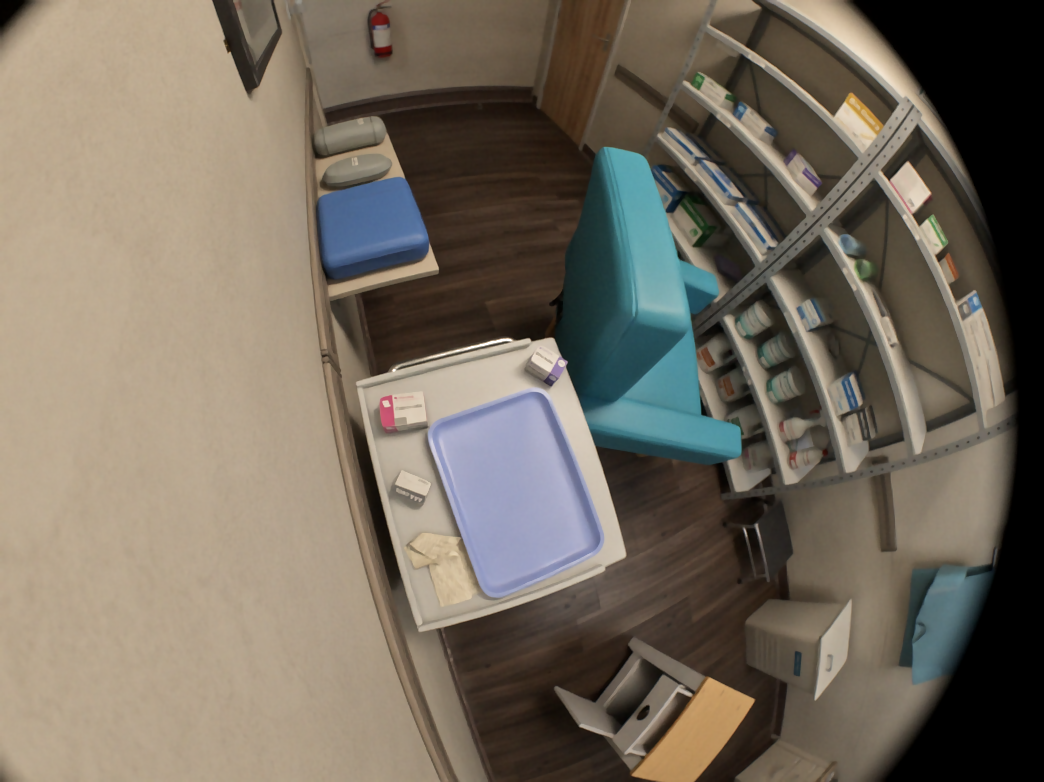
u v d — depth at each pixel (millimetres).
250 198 365
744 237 904
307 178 796
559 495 613
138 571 110
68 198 80
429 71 2003
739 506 1379
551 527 596
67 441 88
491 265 1767
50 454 76
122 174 120
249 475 260
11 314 57
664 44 873
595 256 714
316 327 648
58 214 76
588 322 758
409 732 391
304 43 1011
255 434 292
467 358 676
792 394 923
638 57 1102
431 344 1629
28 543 54
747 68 555
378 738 284
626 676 1060
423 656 747
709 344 1350
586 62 1513
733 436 835
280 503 305
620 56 1216
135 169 133
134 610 97
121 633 83
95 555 87
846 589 692
